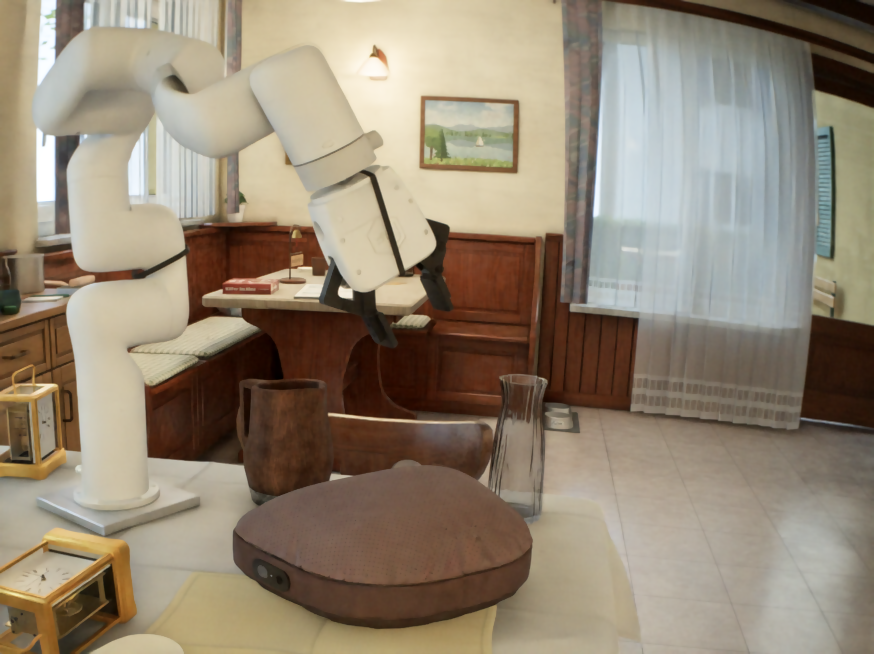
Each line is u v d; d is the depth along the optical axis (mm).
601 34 4202
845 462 4220
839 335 4814
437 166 4866
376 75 4708
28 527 1231
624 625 1462
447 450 1551
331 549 925
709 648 2415
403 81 4755
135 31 962
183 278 1234
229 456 4079
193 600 1026
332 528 943
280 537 971
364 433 1620
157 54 923
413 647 930
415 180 4942
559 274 4905
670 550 3098
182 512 1294
